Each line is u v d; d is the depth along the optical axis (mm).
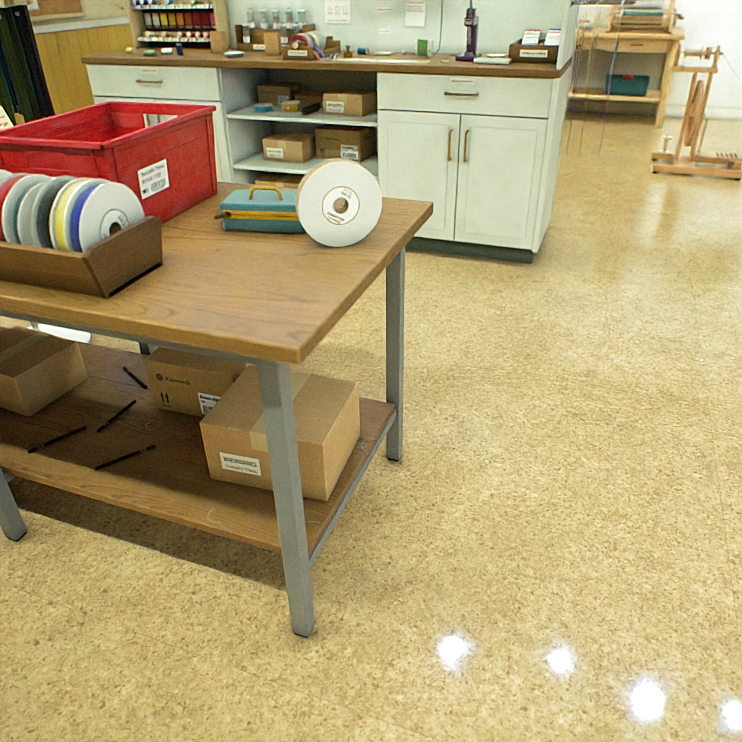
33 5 4331
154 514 1456
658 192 4176
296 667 1354
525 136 2825
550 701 1282
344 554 1617
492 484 1829
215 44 3373
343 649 1389
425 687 1312
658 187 4271
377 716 1262
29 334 1896
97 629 1438
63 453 1624
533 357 2421
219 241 1330
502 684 1315
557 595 1501
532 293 2897
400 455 1923
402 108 2951
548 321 2665
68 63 4704
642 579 1535
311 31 3366
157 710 1277
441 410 2139
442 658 1367
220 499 1475
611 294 2877
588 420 2080
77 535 1682
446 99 2863
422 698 1292
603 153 5072
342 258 1241
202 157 1520
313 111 3294
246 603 1494
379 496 1794
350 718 1259
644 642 1391
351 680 1327
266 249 1287
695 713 1254
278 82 3551
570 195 4139
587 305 2787
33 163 1399
